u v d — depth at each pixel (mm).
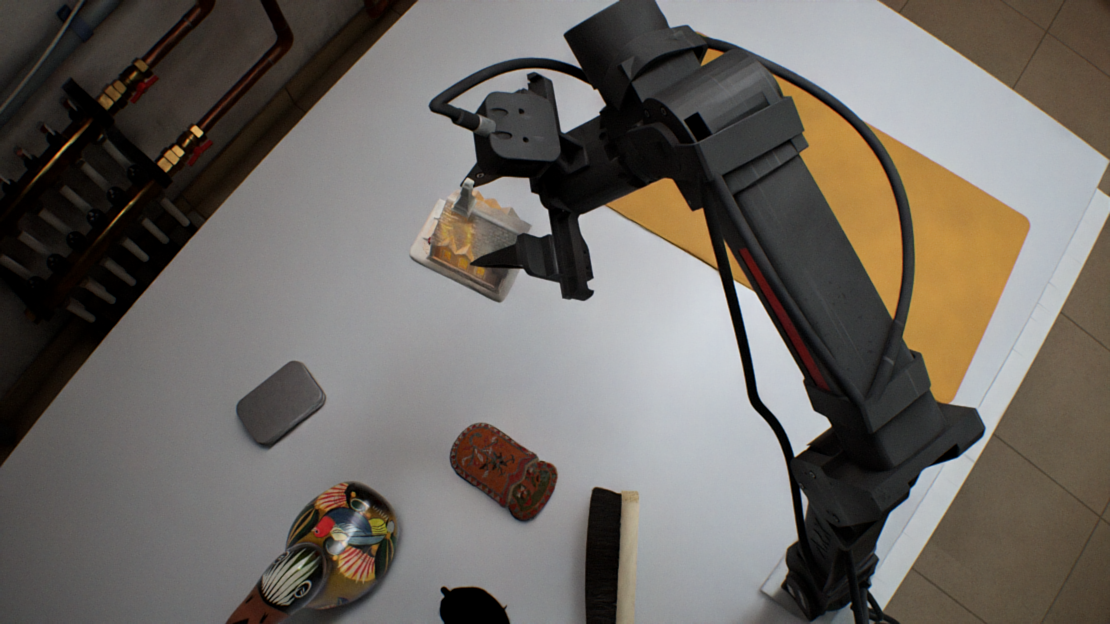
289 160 1049
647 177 561
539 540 906
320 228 1020
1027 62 1953
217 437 945
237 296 996
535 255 590
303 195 1034
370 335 978
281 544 908
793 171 471
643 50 505
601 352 967
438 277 998
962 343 957
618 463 929
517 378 960
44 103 1330
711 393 950
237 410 933
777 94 464
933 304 972
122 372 970
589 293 593
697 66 517
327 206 1028
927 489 912
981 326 963
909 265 469
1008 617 1569
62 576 897
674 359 963
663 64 511
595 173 566
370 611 886
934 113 1053
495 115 521
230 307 992
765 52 1082
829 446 548
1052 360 1726
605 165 560
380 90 1076
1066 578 1587
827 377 482
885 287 980
